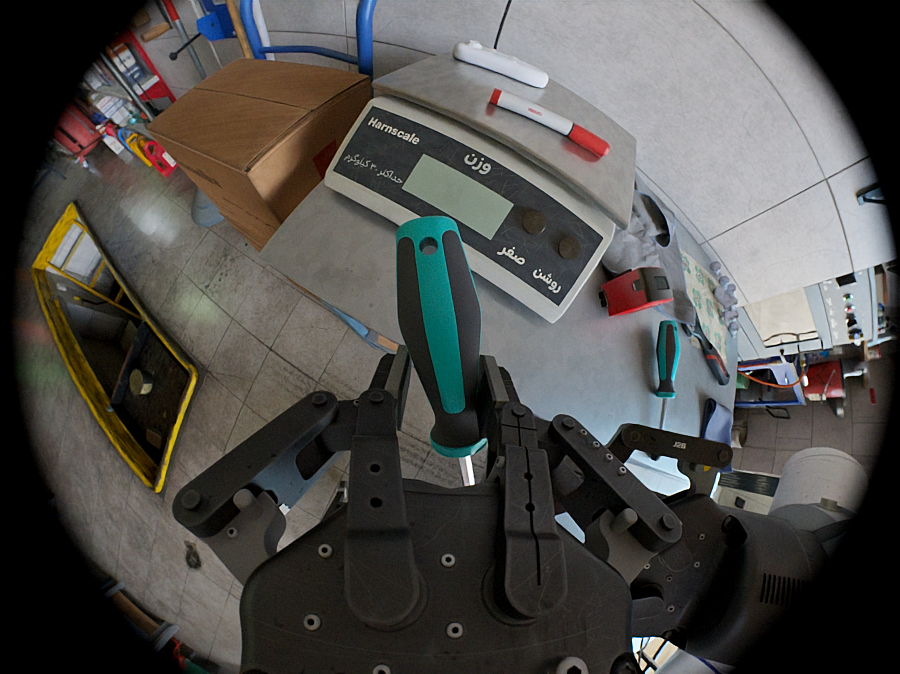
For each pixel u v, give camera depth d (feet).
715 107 0.575
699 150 0.822
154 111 1.791
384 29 0.940
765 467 2.782
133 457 1.830
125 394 2.299
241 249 3.187
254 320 3.042
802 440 2.111
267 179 0.723
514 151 0.661
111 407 1.947
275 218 0.918
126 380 2.329
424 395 3.366
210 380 2.665
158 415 2.502
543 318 0.835
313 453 0.230
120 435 1.857
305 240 0.723
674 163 0.997
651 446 0.269
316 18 0.863
